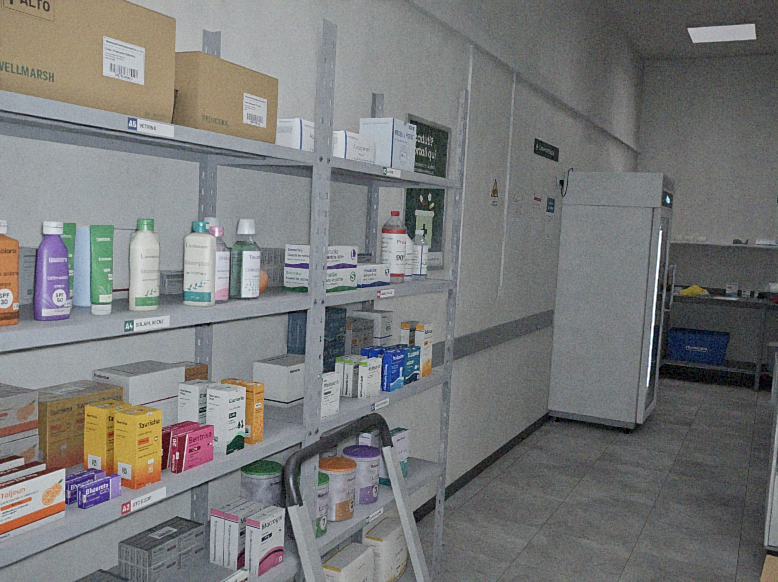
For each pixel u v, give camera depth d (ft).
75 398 5.403
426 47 11.192
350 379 8.004
